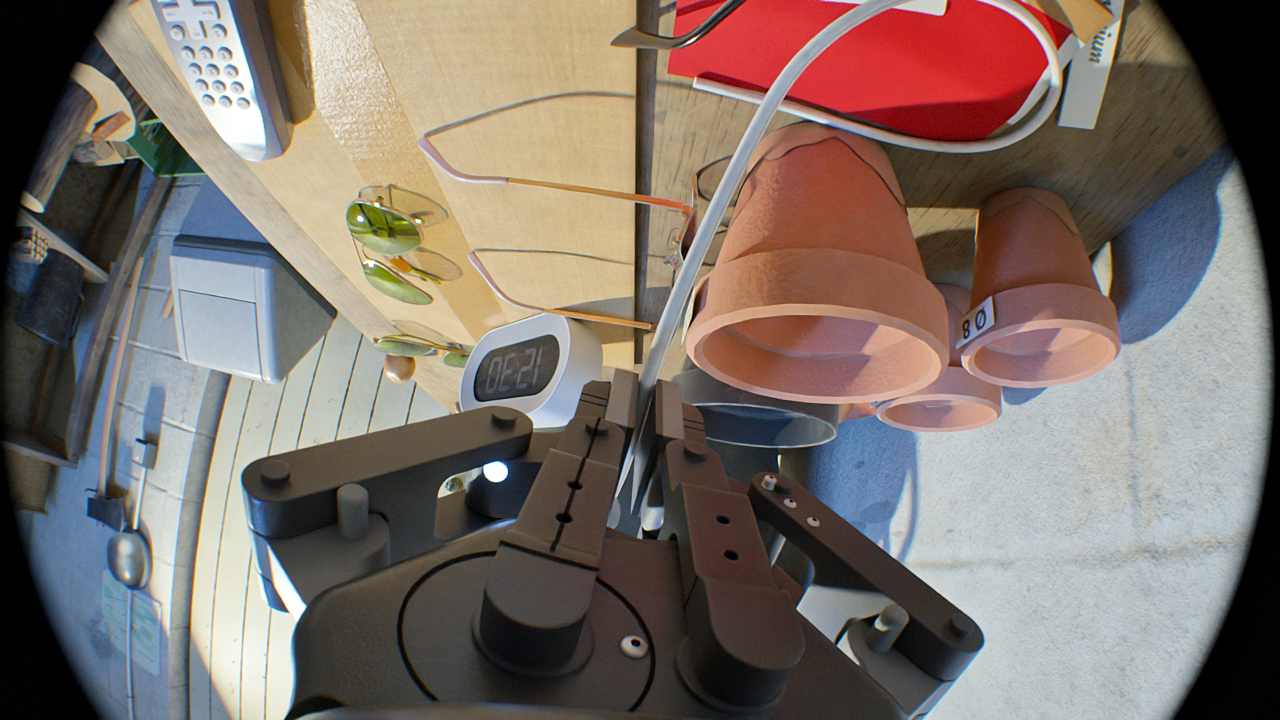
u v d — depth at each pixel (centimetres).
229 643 115.7
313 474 7.7
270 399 136.8
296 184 28.8
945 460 38.4
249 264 96.5
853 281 16.2
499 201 29.1
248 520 7.0
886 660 8.0
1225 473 12.5
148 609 107.6
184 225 97.5
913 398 28.0
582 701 5.6
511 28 17.4
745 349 24.8
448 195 29.0
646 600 7.5
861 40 14.9
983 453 33.3
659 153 24.4
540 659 5.7
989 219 21.5
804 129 20.4
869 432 54.4
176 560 114.7
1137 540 17.4
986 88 15.0
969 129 17.7
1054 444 25.7
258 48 15.9
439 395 83.6
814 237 17.6
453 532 10.4
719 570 7.6
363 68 19.5
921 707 7.5
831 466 63.8
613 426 12.0
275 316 102.7
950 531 35.7
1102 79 12.8
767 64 17.7
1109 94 13.5
